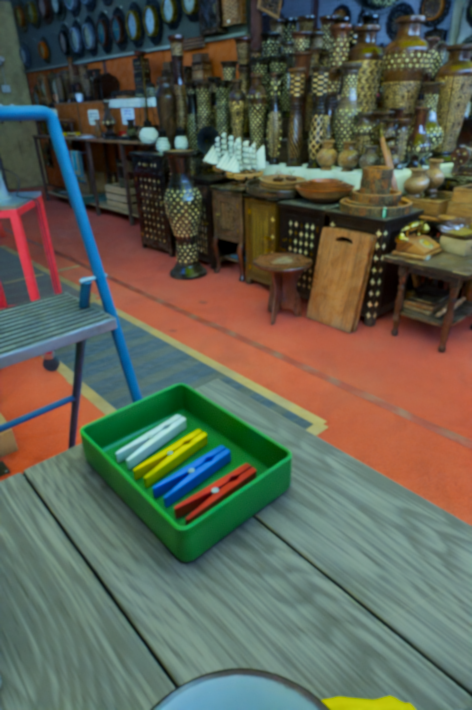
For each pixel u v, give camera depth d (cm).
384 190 228.6
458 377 199.8
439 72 285.9
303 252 266.0
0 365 71.2
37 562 31.3
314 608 28.1
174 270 324.6
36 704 23.8
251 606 28.2
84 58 543.8
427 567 30.4
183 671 25.0
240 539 32.7
